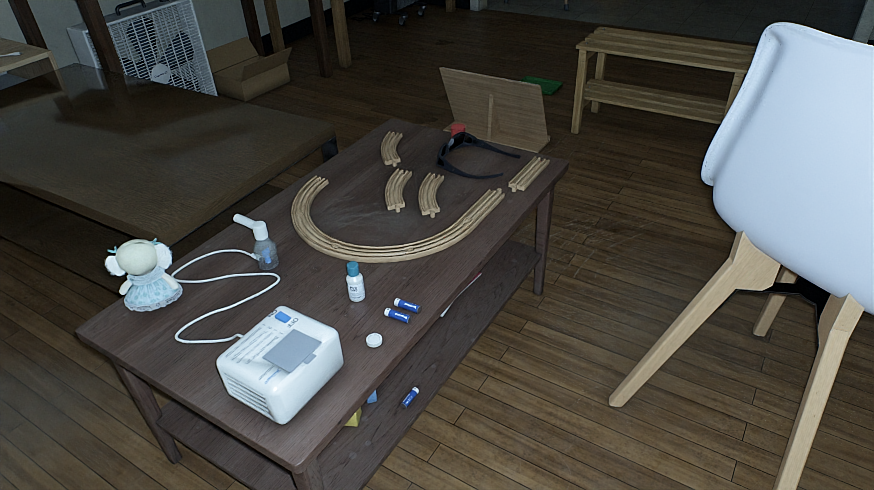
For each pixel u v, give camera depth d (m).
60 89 2.003
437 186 1.421
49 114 1.839
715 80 2.904
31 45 2.215
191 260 1.251
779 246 1.009
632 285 1.754
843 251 0.901
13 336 1.708
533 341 1.596
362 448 1.185
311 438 0.888
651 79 2.951
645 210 2.056
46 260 1.992
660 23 3.621
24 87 2.033
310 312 1.107
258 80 2.994
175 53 2.601
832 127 0.821
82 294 1.842
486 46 3.444
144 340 1.069
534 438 1.358
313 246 1.262
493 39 3.535
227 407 0.941
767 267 1.113
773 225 0.997
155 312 1.127
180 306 1.137
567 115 2.676
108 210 1.380
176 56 2.609
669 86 2.874
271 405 0.870
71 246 1.764
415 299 1.121
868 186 0.820
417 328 1.060
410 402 1.260
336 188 1.454
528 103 2.332
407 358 1.368
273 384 0.858
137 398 1.206
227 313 1.115
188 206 1.377
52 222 1.873
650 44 2.298
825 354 0.995
